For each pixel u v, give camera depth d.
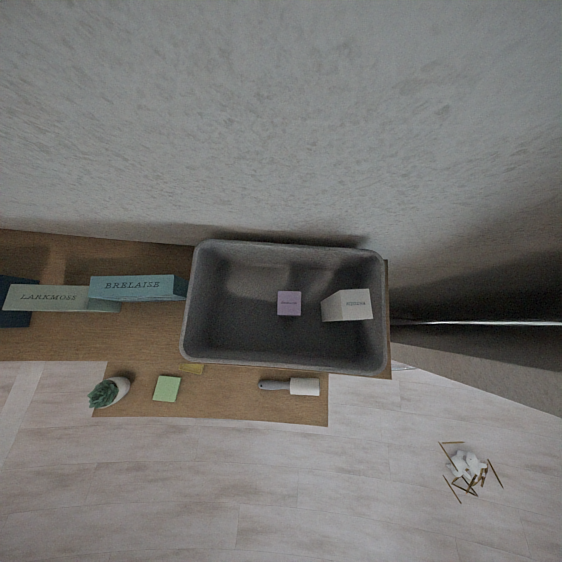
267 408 0.845
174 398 0.841
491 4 0.106
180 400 0.849
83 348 0.384
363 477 1.602
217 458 1.615
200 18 0.112
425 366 0.413
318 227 0.304
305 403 0.848
